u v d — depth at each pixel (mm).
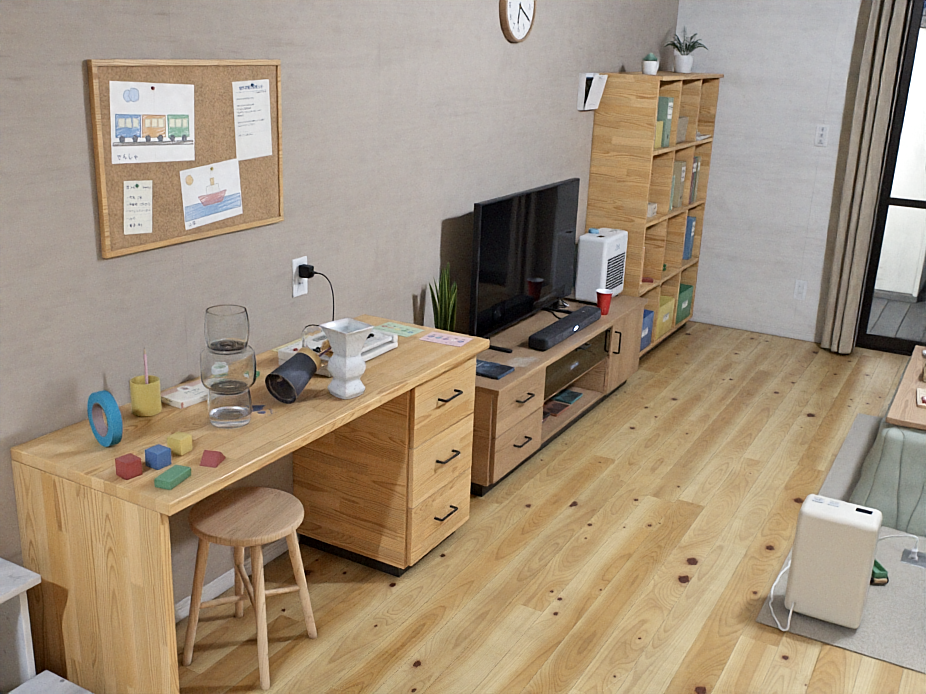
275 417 2431
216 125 2564
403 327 3218
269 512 2561
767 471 3967
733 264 5896
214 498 2625
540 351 3915
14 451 2193
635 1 5060
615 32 4899
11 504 2234
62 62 2136
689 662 2714
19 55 2042
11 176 2078
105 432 2235
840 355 5529
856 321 5576
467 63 3671
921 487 3452
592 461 3996
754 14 5480
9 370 2163
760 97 5576
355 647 2722
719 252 5920
